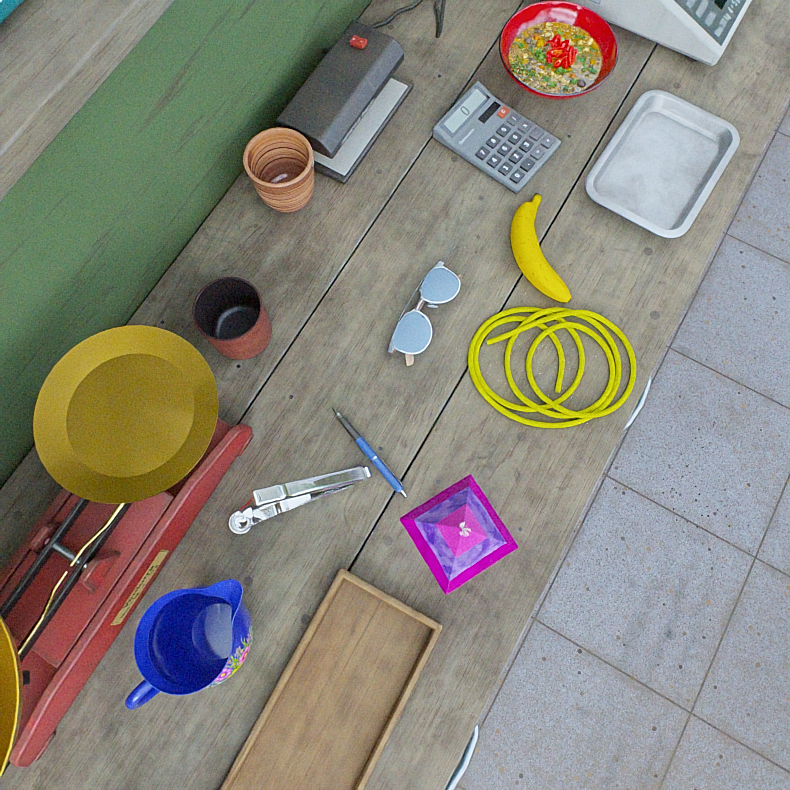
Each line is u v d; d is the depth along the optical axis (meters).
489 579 0.731
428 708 0.693
